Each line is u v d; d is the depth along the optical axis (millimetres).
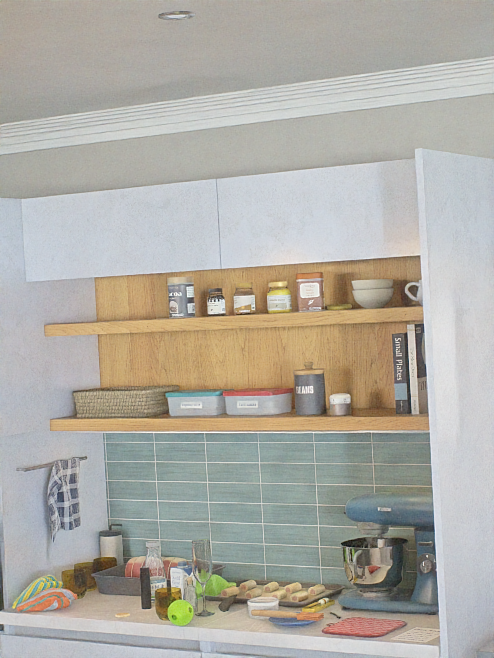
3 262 4625
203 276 4808
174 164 4860
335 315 4247
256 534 4746
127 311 4966
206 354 4815
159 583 4483
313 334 4612
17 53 3701
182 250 4406
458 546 3872
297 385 4397
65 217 4620
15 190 5201
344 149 4543
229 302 4762
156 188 4443
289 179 4212
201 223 4368
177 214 4409
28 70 3971
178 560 4706
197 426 4502
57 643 4432
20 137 5151
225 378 4782
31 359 4726
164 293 4887
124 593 4675
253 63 4062
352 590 4394
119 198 4513
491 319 4135
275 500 4705
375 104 4471
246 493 4758
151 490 4946
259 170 4698
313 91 4514
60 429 4768
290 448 4669
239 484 4770
